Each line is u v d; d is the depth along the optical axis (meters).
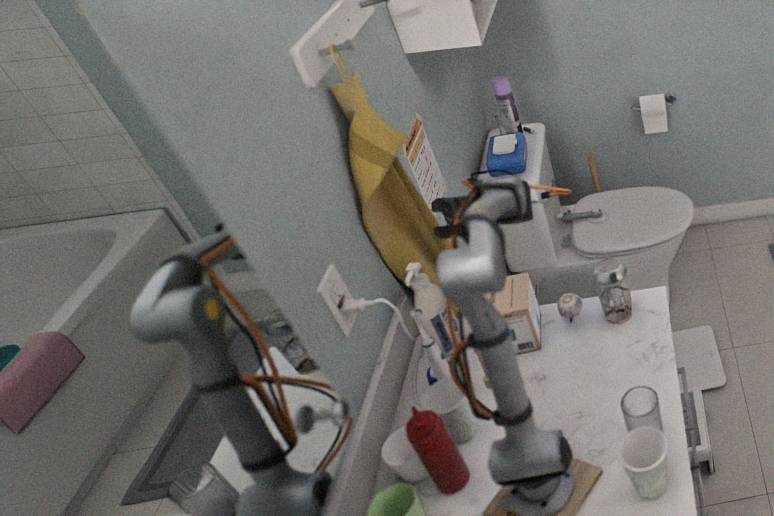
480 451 1.173
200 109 0.849
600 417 1.221
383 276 1.322
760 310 2.615
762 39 2.596
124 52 0.737
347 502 1.032
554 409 1.240
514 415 0.964
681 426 1.199
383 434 1.186
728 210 3.059
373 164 1.241
